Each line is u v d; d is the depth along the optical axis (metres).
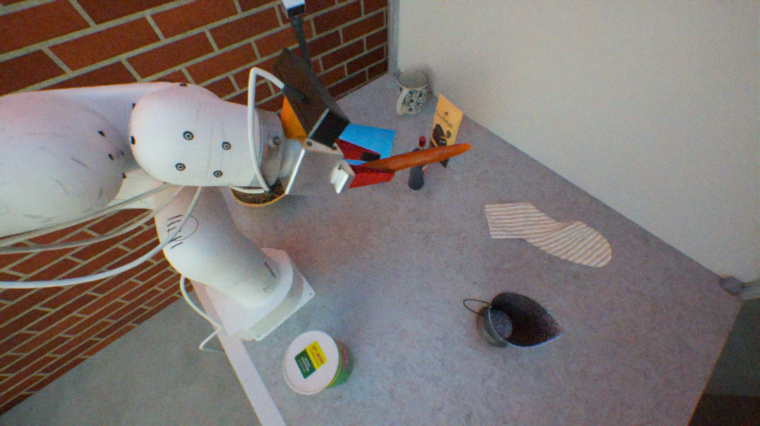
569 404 0.435
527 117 0.651
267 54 0.827
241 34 0.748
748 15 0.343
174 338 1.221
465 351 0.478
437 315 0.510
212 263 0.309
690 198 0.498
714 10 0.360
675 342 0.478
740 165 0.425
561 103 0.574
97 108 0.227
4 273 0.760
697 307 0.507
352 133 0.740
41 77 0.567
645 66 0.442
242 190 0.296
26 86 0.562
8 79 0.541
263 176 0.254
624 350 0.473
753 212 0.445
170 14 0.630
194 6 0.648
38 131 0.168
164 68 0.689
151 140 0.195
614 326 0.493
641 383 0.448
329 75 1.019
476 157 0.712
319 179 0.295
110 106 0.231
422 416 0.432
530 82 0.598
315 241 0.596
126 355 1.189
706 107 0.417
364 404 0.442
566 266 0.554
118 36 0.600
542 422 0.424
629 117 0.498
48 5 0.514
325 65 0.980
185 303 1.300
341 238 0.598
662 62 0.425
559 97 0.570
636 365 0.461
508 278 0.544
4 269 0.754
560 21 0.494
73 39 0.561
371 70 1.136
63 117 0.187
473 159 0.708
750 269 0.491
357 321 0.508
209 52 0.728
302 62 0.276
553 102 0.585
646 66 0.441
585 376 0.455
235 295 0.406
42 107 0.185
